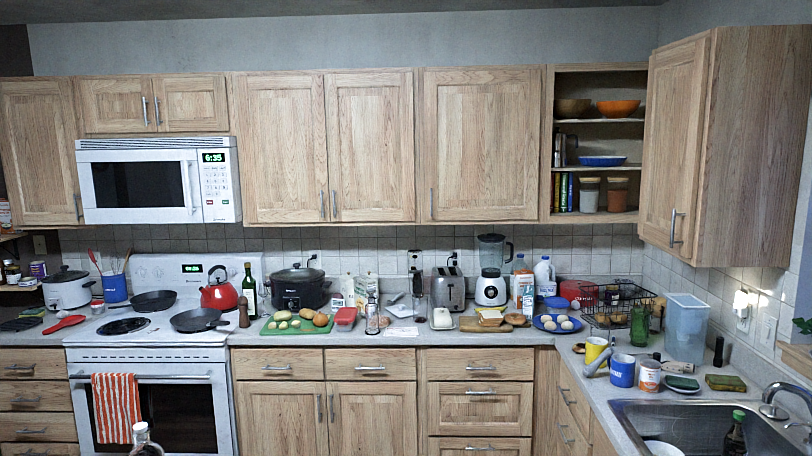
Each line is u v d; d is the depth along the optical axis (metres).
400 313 2.529
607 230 2.775
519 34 2.601
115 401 2.288
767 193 1.612
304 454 2.416
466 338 2.254
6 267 2.800
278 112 2.407
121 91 2.418
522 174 2.421
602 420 1.622
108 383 2.272
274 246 2.869
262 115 2.412
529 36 2.601
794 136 1.575
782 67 1.539
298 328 2.364
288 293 2.569
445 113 2.377
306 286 2.568
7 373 2.397
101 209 2.456
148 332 2.381
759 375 1.779
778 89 1.551
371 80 2.360
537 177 2.414
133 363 2.322
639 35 2.579
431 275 2.642
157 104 2.384
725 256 1.655
